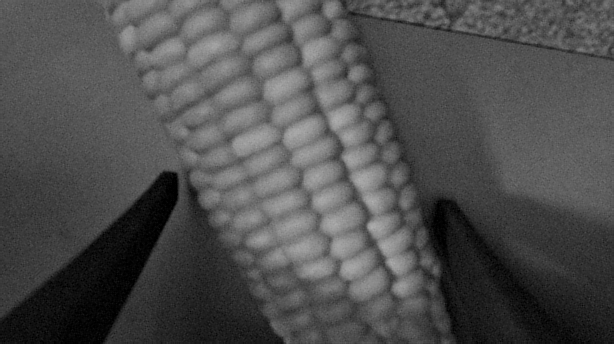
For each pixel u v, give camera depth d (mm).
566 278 135
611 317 136
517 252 135
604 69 135
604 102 135
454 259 102
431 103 134
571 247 135
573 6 132
